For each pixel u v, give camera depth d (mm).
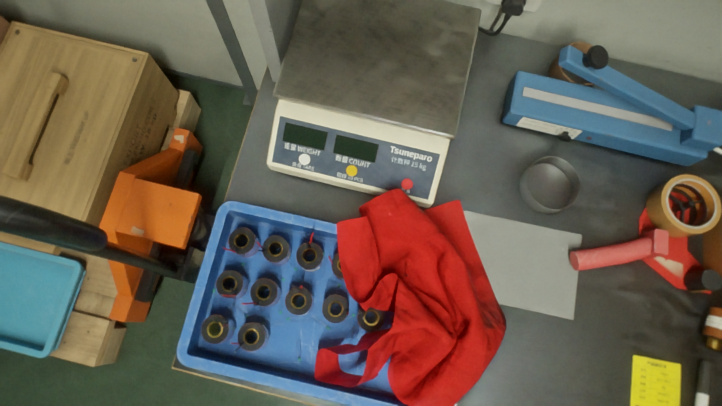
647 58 1021
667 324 887
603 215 932
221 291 816
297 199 929
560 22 982
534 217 929
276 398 1573
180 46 1489
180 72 1668
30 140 1261
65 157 1298
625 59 1042
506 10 878
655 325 886
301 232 901
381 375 847
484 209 931
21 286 1489
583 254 873
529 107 914
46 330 1461
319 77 857
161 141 1575
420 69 864
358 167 881
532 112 911
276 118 876
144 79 1382
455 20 888
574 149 961
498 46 1011
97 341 1468
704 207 907
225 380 853
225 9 1231
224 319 806
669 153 915
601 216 931
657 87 995
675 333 884
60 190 1277
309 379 841
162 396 1569
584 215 931
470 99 982
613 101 919
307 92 851
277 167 900
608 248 878
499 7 983
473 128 968
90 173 1289
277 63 904
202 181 1734
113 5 1350
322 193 932
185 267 1350
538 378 862
